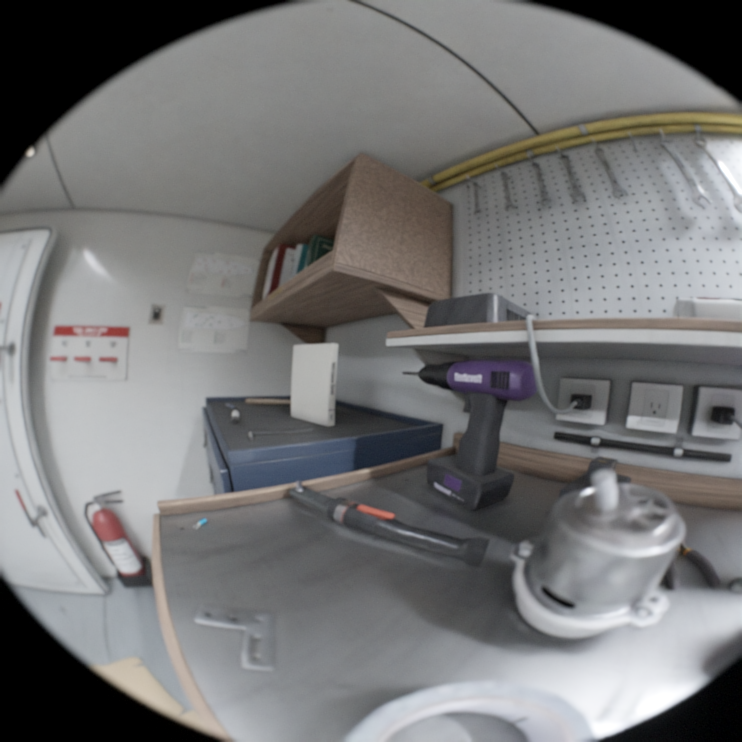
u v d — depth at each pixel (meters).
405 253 0.507
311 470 0.410
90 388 0.518
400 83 0.227
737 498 0.179
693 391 0.271
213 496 0.261
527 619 0.111
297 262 0.780
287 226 0.704
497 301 0.335
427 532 0.237
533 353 0.257
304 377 0.665
